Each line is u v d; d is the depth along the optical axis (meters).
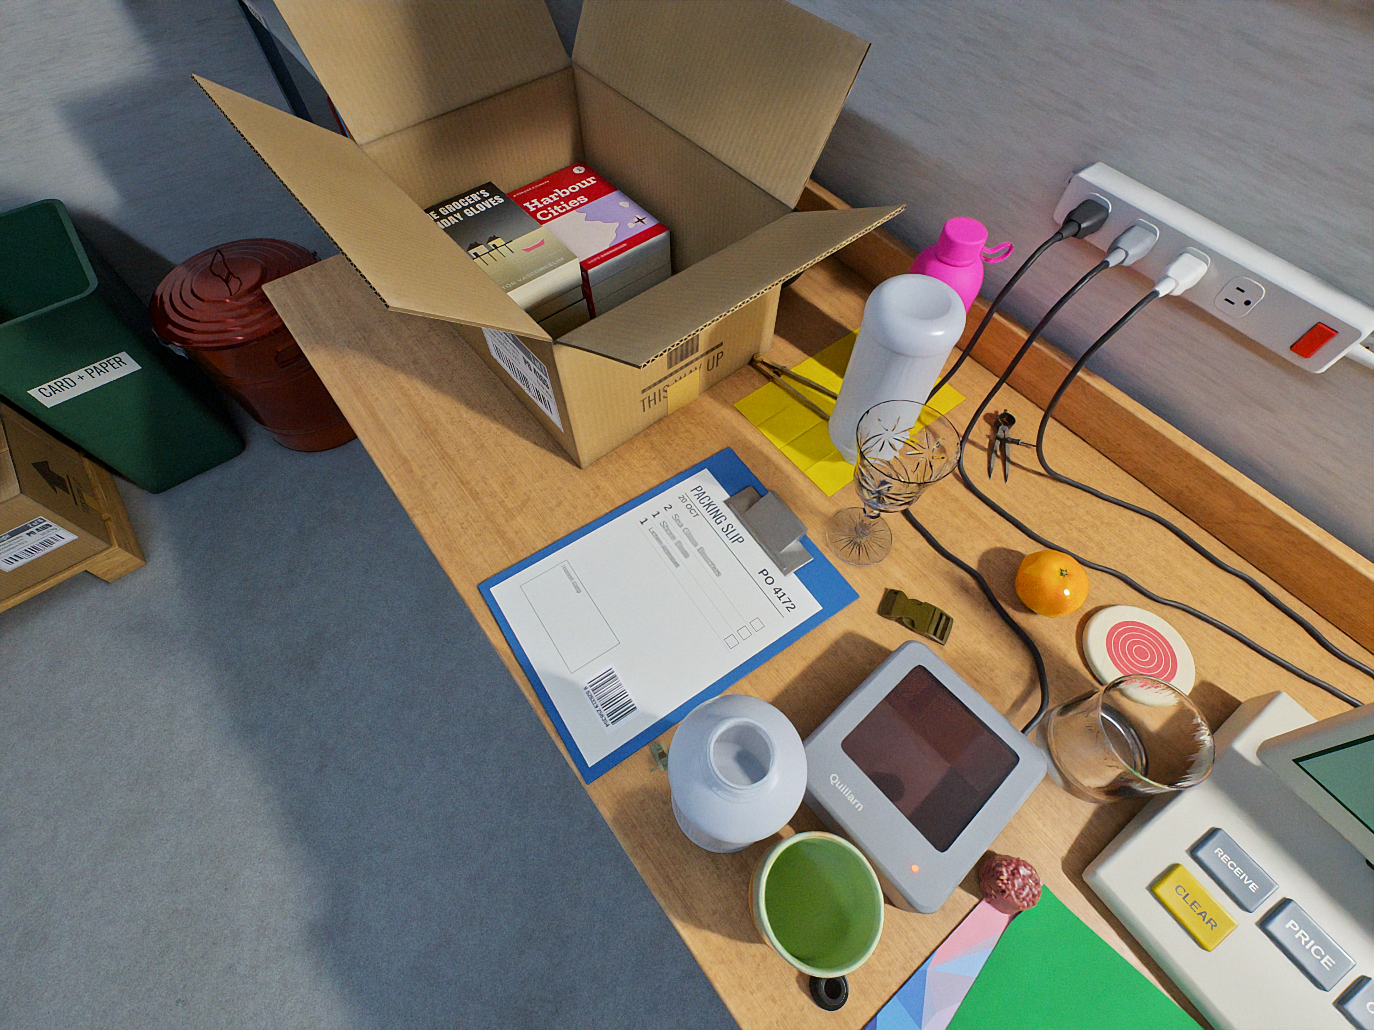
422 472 0.705
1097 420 0.712
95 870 1.278
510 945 1.224
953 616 0.626
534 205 0.826
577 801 1.356
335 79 0.671
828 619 0.623
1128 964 0.480
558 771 1.387
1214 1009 0.453
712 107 0.668
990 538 0.672
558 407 0.636
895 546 0.665
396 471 0.705
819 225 0.565
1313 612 0.633
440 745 1.411
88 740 1.405
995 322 0.750
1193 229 0.551
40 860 1.285
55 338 1.329
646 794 0.539
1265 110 0.493
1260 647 0.607
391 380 0.773
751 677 0.592
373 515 1.711
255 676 1.484
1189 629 0.622
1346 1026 0.437
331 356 0.792
